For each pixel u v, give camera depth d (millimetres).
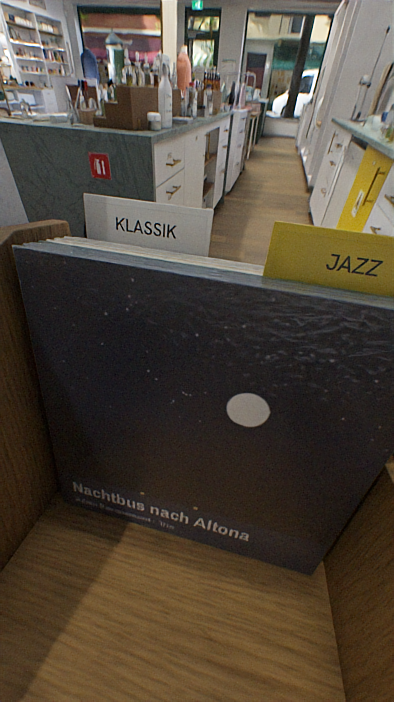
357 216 1652
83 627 263
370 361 190
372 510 258
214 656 256
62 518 345
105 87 8220
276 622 281
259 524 296
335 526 272
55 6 8379
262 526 297
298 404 218
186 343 214
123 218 253
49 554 311
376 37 3134
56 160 1329
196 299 196
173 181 1650
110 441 286
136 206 246
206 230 243
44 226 257
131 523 349
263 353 204
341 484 246
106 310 216
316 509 267
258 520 294
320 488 254
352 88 3434
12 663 239
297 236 196
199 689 238
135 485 312
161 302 203
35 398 292
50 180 1399
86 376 252
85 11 9047
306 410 218
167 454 277
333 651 267
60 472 332
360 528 271
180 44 8619
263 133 9560
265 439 241
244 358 209
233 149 3542
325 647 269
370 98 3454
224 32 8242
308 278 207
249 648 263
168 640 262
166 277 193
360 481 240
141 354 228
